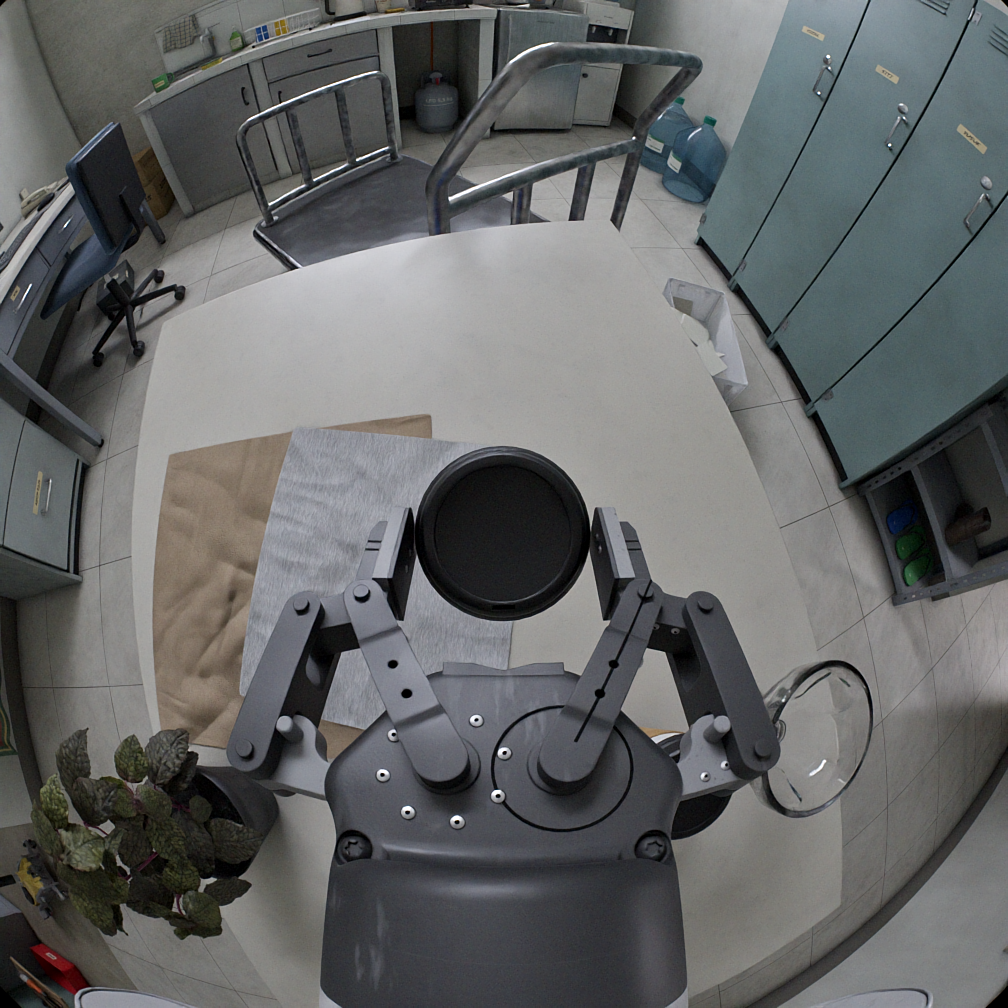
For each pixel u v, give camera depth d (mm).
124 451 1089
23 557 653
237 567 302
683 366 390
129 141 1161
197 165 1312
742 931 198
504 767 82
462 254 430
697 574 320
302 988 159
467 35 1297
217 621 285
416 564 311
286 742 88
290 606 115
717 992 535
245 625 287
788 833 237
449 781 73
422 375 370
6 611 769
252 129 1285
